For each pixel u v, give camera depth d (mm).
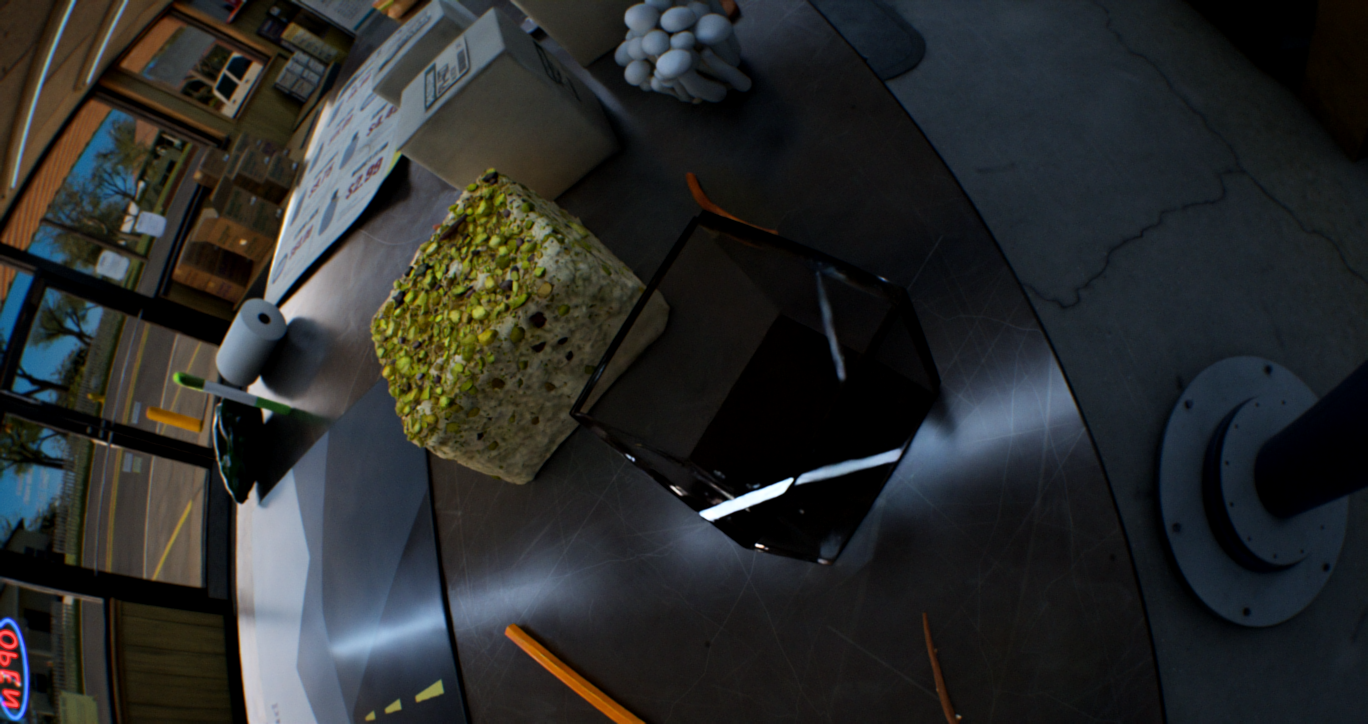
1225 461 711
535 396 262
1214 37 772
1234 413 726
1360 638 512
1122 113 977
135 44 2338
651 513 261
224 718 2538
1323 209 625
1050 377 185
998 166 1155
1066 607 169
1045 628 172
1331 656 561
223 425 474
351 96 697
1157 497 867
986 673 179
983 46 1204
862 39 1401
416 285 273
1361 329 574
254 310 523
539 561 288
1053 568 174
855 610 208
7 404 1636
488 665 294
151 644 2273
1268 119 704
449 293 253
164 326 2914
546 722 268
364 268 470
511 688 283
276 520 468
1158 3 876
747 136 276
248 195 2957
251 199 2979
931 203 220
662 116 311
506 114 272
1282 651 650
